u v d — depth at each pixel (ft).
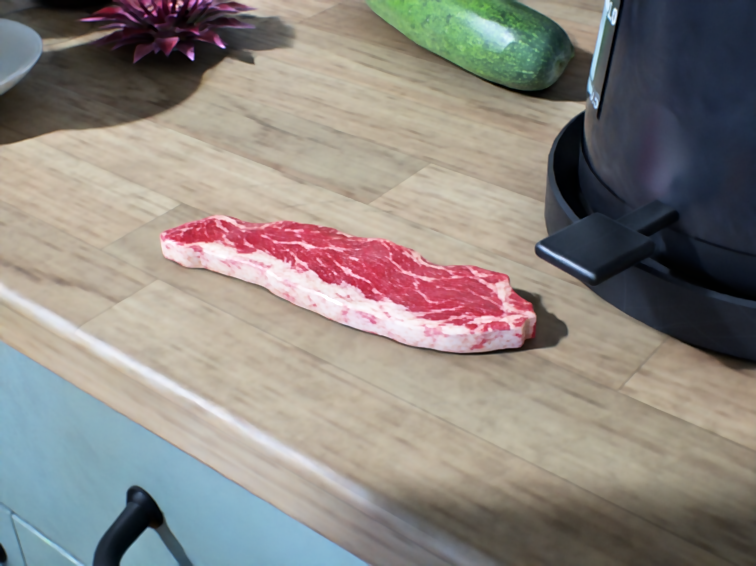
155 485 1.490
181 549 1.532
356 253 1.300
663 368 1.158
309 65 1.836
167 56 1.786
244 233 1.345
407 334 1.191
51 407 1.592
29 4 2.118
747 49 1.051
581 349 1.189
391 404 1.126
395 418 1.108
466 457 1.058
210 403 1.139
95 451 1.565
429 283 1.246
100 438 1.534
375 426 1.099
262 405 1.131
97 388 1.268
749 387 1.129
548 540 0.969
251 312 1.265
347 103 1.711
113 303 1.289
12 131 1.670
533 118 1.647
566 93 1.714
